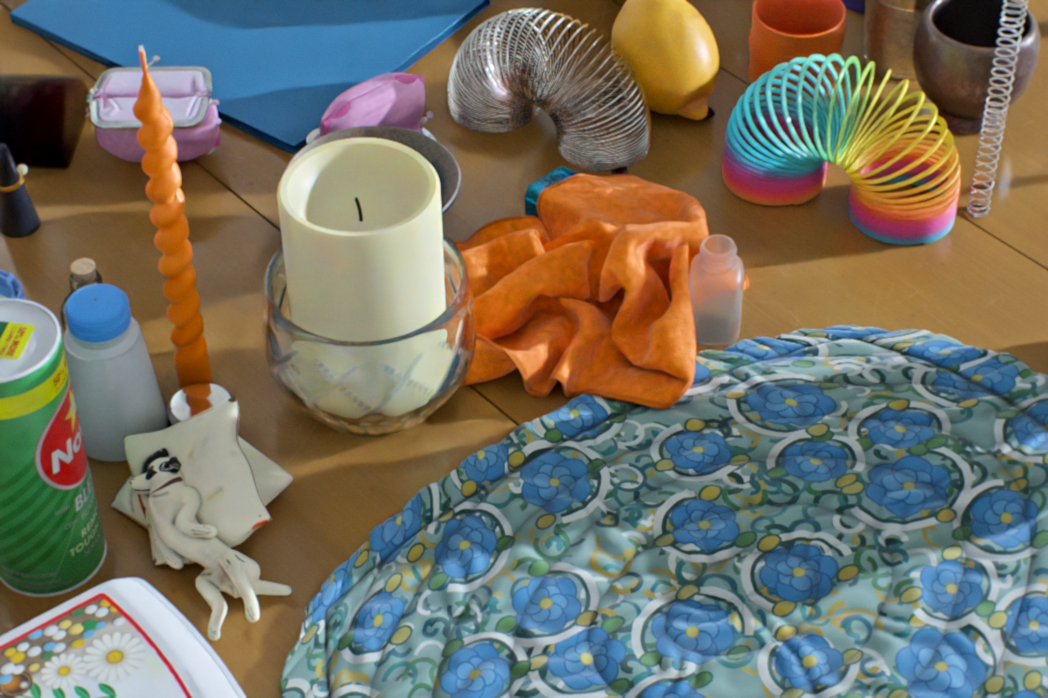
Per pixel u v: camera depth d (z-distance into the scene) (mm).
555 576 1249
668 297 1420
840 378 1370
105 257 1473
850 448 1322
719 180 1528
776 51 1570
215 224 1498
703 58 1544
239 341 1409
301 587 1251
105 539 1281
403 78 1525
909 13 1567
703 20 1560
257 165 1547
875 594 1236
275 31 1657
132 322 1299
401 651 1209
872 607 1228
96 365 1279
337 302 1257
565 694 1185
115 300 1275
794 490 1297
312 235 1228
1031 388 1357
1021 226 1486
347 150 1288
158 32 1658
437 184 1257
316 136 1552
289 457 1329
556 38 1661
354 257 1230
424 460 1326
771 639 1212
